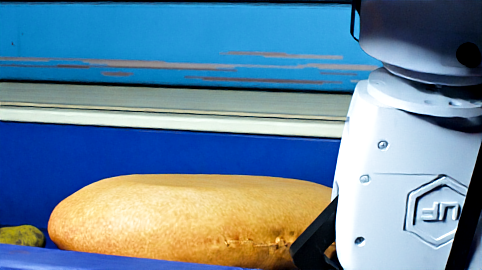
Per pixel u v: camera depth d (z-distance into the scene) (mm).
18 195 1198
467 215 622
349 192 621
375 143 610
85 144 1163
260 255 866
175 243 836
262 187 908
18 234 991
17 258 547
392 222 624
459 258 633
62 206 872
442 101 602
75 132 1166
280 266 883
